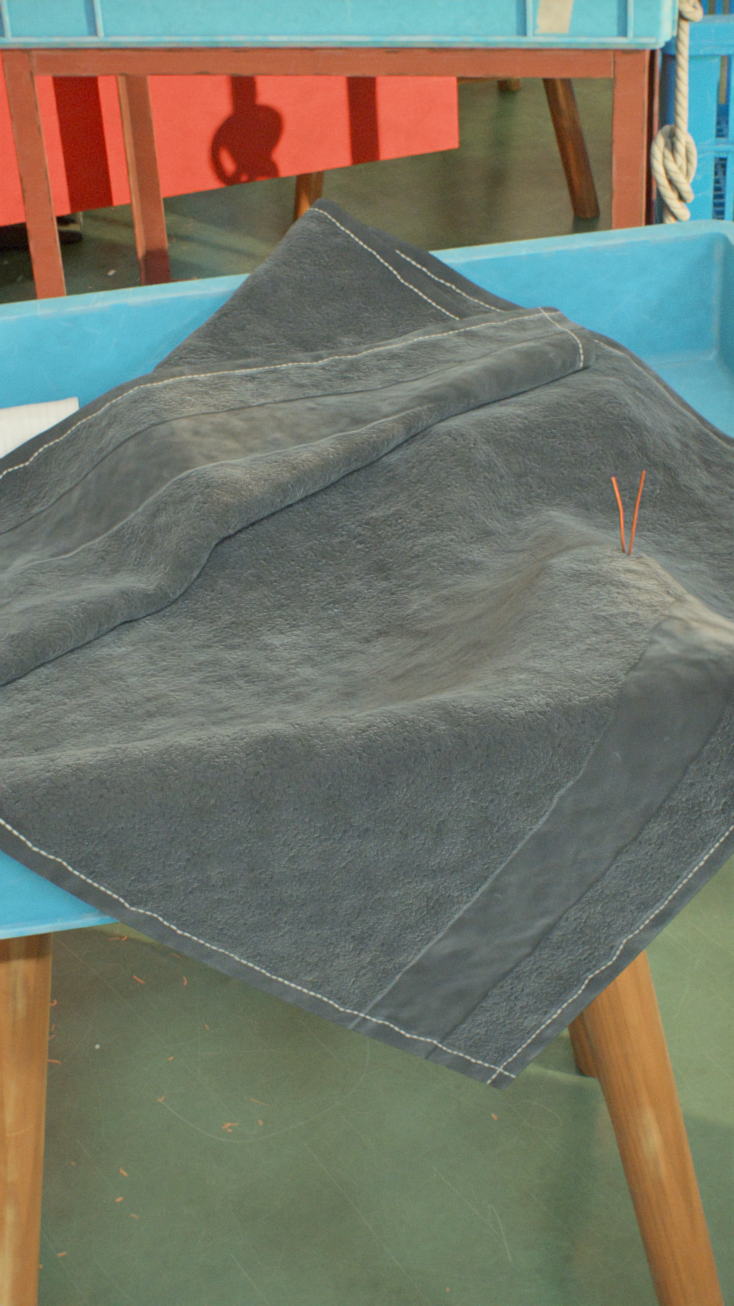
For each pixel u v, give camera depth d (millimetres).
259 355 994
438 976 782
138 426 952
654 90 1901
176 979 1494
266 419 949
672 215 1857
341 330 1008
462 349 992
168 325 1024
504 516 931
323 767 726
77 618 890
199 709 859
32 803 718
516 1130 1365
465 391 949
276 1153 1362
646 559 819
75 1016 1471
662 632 769
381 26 1582
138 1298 1276
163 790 722
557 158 2584
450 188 2531
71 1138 1382
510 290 1041
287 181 2575
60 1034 1458
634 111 1600
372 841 739
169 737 738
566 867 761
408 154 2169
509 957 782
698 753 744
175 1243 1308
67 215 2463
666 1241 1035
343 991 778
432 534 919
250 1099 1400
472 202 2496
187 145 2099
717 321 1066
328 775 726
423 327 1011
